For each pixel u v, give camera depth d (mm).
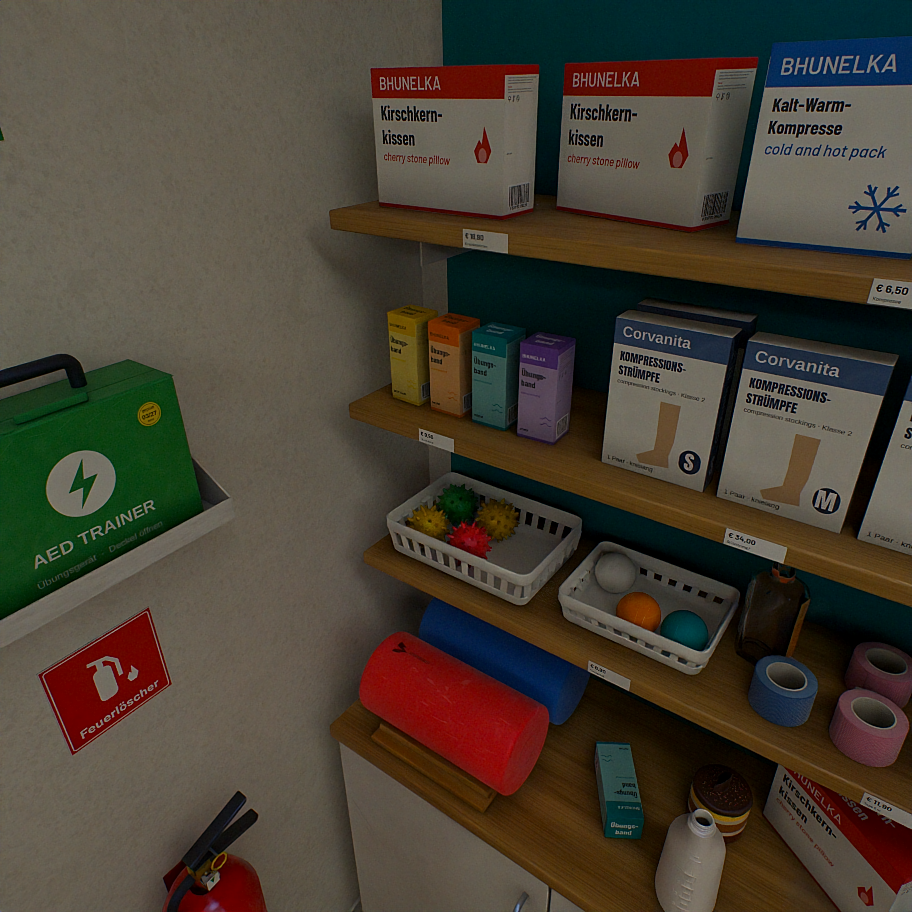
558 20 886
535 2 894
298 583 1189
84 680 897
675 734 1226
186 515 821
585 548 1178
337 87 963
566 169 840
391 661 1178
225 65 821
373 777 1255
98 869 1009
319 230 1007
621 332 784
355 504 1256
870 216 617
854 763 808
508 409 943
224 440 973
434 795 1129
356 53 973
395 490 1346
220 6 797
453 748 1088
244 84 848
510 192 814
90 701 913
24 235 699
